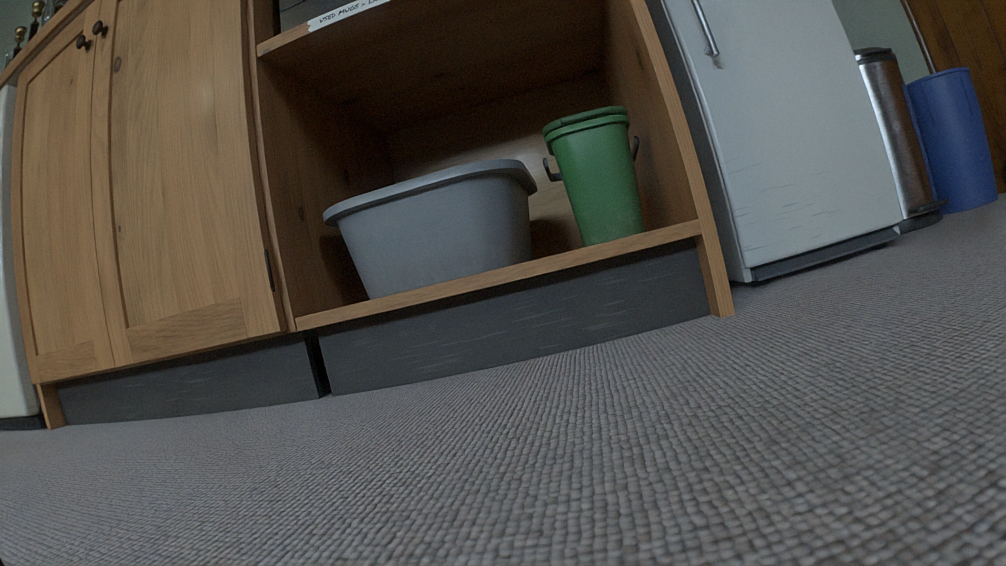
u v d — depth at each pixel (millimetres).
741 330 475
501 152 1167
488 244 704
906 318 304
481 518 216
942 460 124
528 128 1159
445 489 263
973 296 276
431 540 201
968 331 221
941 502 104
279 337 710
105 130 701
